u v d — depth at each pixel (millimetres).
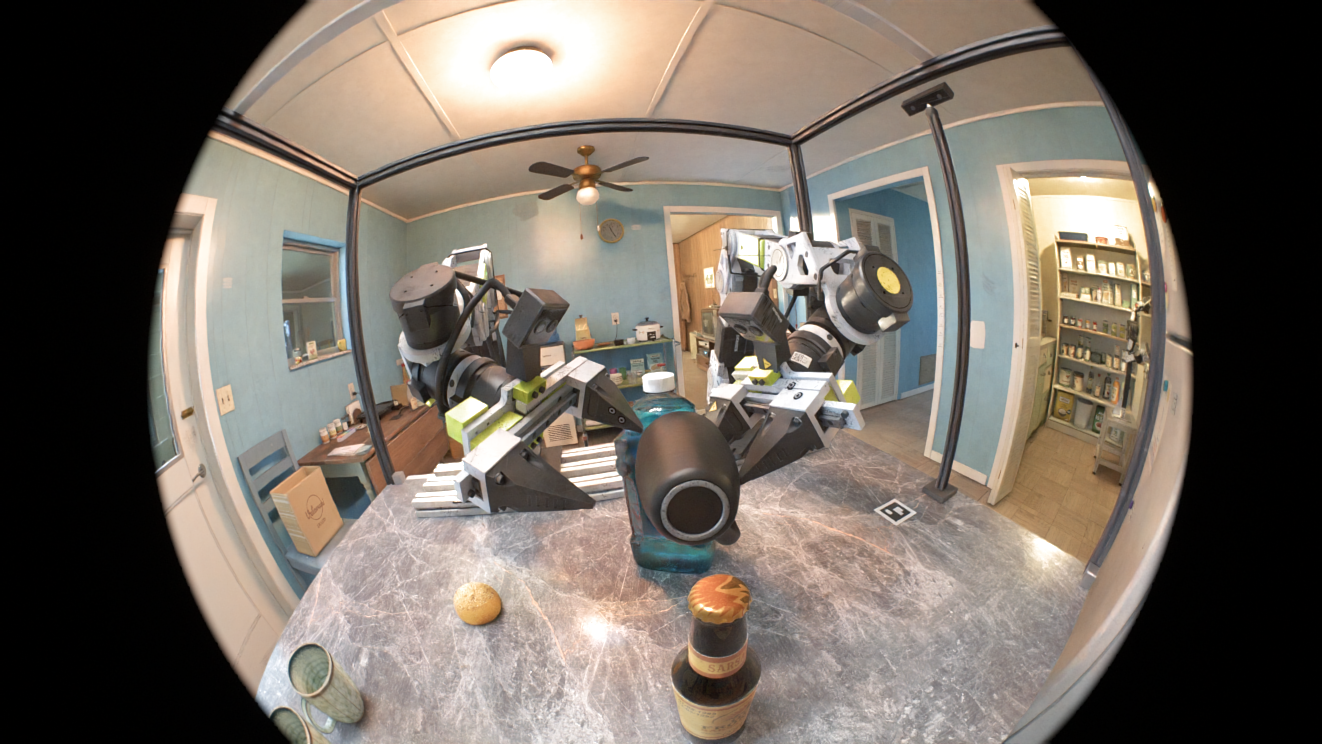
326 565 330
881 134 1708
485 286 251
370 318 1962
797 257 325
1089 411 1309
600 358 3351
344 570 340
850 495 567
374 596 313
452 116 1191
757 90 1415
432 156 553
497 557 471
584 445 2974
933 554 358
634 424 313
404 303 200
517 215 2841
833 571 395
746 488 653
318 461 993
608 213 3072
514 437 220
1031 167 775
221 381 420
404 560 419
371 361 1967
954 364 1803
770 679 250
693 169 2817
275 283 813
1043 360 1593
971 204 1351
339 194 1289
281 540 657
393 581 361
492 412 236
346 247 530
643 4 704
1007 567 258
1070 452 1339
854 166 2283
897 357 3267
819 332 309
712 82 1353
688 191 3218
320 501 854
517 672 261
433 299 213
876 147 1954
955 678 155
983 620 206
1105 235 799
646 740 189
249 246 528
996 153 988
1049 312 1863
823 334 307
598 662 291
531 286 3032
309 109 429
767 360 294
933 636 228
